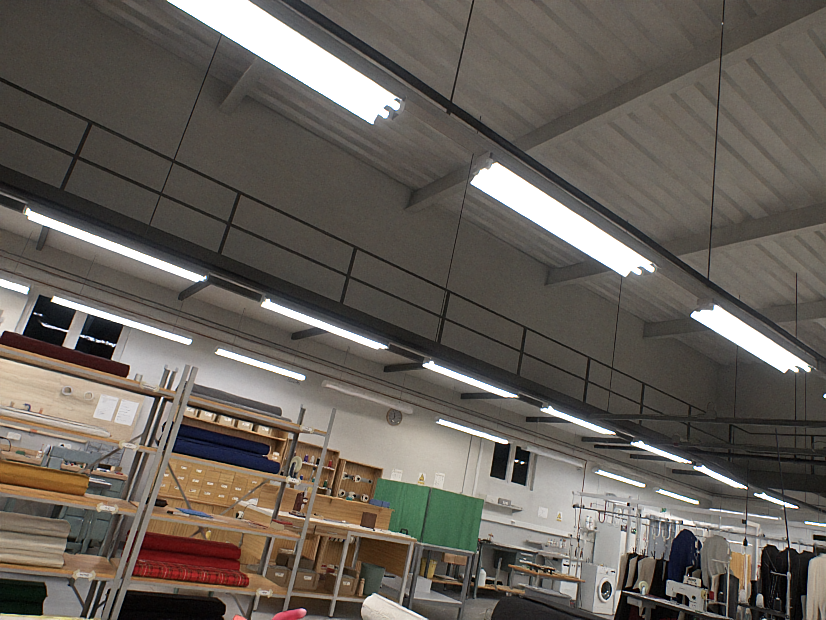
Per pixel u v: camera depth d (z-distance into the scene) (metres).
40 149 7.358
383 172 10.436
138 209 7.948
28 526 3.554
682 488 14.498
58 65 7.603
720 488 15.265
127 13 7.898
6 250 7.012
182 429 4.138
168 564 3.834
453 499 7.482
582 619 1.798
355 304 9.758
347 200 9.932
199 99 8.647
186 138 8.459
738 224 9.517
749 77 6.687
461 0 6.535
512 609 1.905
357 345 8.928
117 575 3.531
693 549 7.789
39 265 7.190
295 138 9.502
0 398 6.764
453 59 7.372
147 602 3.875
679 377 15.193
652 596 7.441
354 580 6.396
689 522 10.862
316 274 9.405
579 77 7.222
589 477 12.629
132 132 8.033
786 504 12.231
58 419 3.732
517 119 8.220
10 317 6.949
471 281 11.356
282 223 9.172
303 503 6.270
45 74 7.501
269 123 9.265
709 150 8.107
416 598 7.005
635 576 8.072
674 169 8.661
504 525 11.041
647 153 8.388
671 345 15.168
